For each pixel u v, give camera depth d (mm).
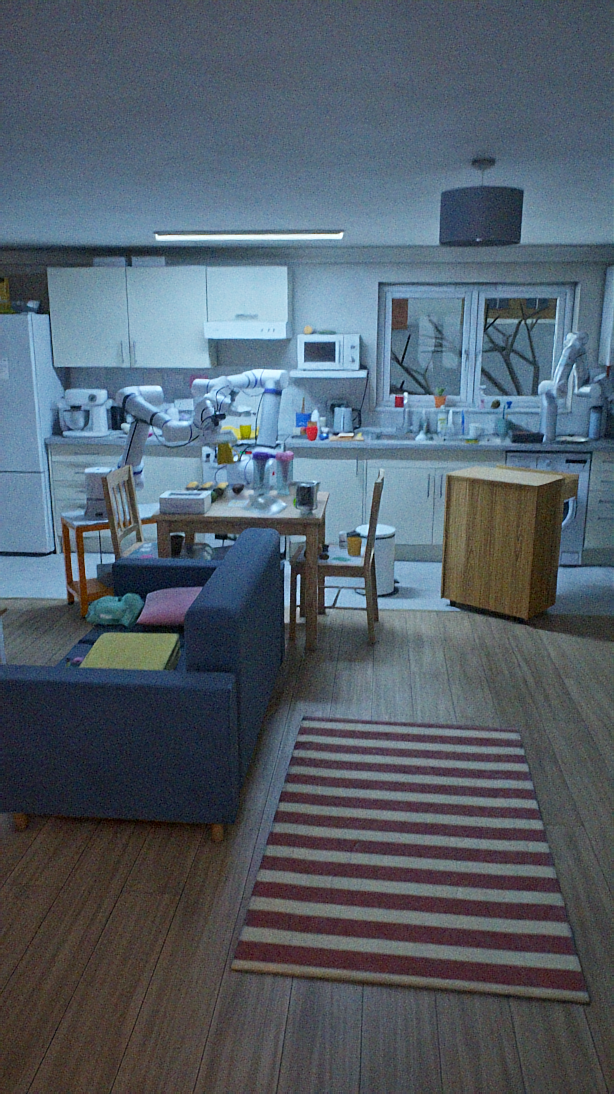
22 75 1966
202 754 2638
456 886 2540
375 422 6388
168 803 2696
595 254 5926
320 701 3819
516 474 4913
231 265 6185
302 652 4399
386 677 4085
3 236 5359
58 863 2653
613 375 6144
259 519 4236
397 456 5887
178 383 6441
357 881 2562
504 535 4770
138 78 1988
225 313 5967
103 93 2115
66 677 2653
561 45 1750
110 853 2705
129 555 4590
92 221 4612
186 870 2621
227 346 6343
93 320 6062
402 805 2973
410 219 4500
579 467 5800
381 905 2455
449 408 6358
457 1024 2040
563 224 4690
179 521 4318
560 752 3361
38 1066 1920
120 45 1758
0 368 5859
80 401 6061
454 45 1753
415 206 4029
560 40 1720
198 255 6165
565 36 1697
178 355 6075
